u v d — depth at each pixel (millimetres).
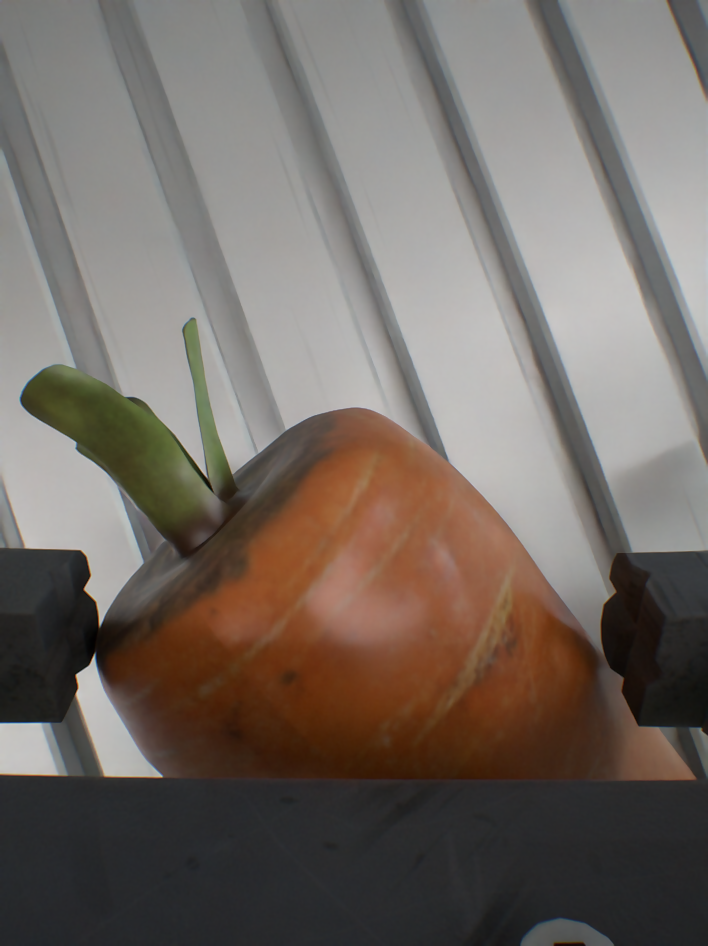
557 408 195
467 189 198
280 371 183
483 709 81
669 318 192
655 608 86
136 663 81
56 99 186
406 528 81
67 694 93
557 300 184
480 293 184
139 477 92
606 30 187
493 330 184
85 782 51
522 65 187
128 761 179
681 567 92
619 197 195
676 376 196
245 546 78
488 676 82
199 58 186
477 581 84
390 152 186
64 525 182
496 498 182
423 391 183
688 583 88
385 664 76
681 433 183
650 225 186
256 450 189
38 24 187
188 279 184
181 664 78
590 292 185
